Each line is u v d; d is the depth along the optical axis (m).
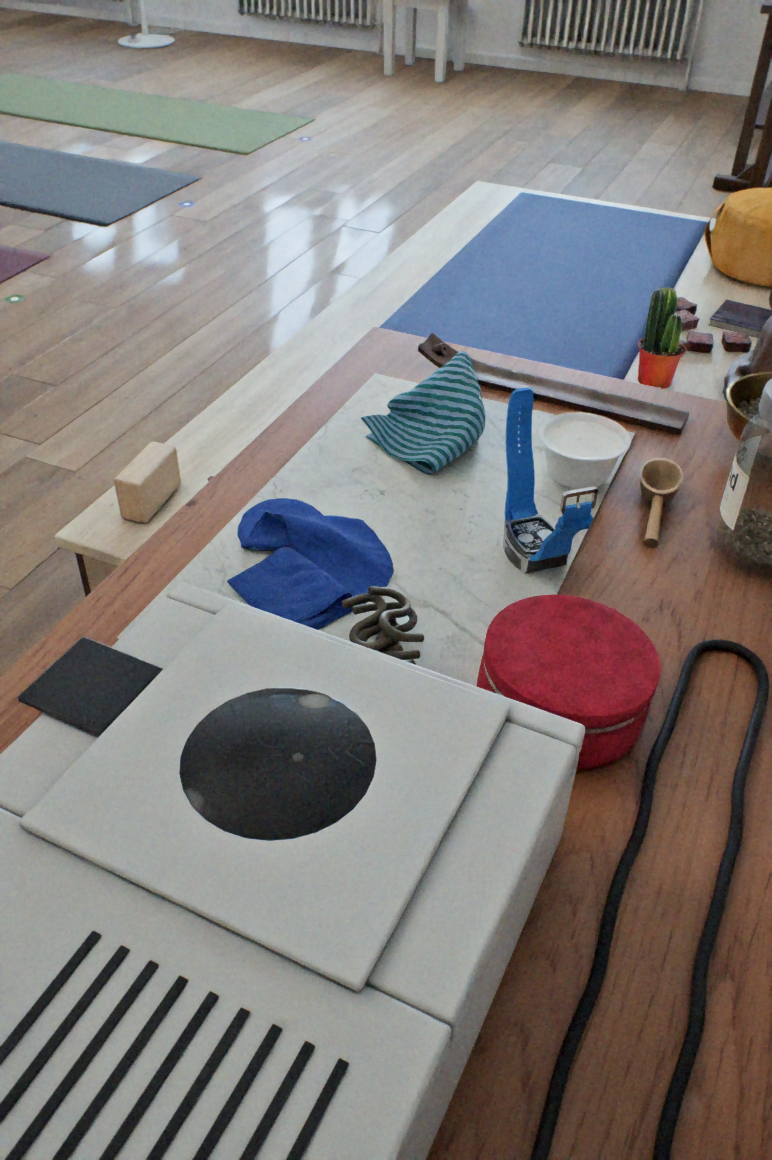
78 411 2.448
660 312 2.080
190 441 1.973
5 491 2.174
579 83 5.151
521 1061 0.444
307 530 0.710
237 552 0.723
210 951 0.376
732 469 0.708
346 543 0.709
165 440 2.349
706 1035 0.454
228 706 0.466
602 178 3.939
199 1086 0.336
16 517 2.099
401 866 0.400
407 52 5.370
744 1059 0.446
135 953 0.375
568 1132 0.421
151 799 0.424
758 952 0.487
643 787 0.559
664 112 4.736
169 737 0.451
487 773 0.445
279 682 0.480
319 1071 0.342
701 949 0.481
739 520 0.742
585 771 0.574
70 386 2.546
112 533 1.732
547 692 0.550
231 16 5.890
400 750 0.448
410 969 0.371
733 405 0.811
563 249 2.795
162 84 4.984
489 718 0.464
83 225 3.439
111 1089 0.335
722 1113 0.428
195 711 0.464
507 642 0.580
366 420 0.837
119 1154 0.320
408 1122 0.330
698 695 0.623
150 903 0.391
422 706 0.469
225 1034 0.350
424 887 0.399
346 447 0.838
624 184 3.886
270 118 4.516
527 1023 0.457
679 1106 0.425
